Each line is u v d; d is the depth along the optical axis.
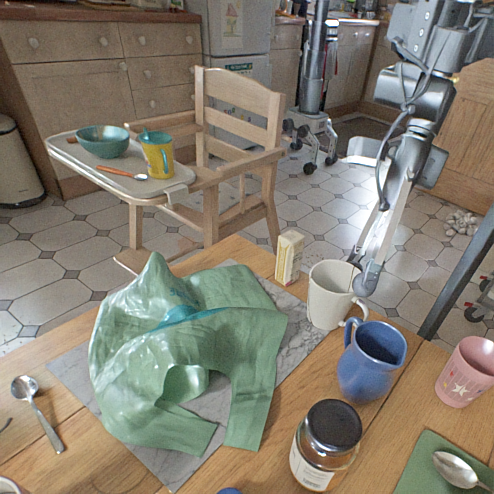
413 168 0.455
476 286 2.044
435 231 2.458
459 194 2.745
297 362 0.535
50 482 0.378
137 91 2.092
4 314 1.454
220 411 0.461
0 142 1.769
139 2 1.954
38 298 1.541
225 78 1.088
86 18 1.704
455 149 2.594
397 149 0.468
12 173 1.877
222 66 2.384
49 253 1.762
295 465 0.388
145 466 0.403
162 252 1.888
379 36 3.832
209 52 2.320
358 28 3.534
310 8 3.605
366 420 0.482
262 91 1.034
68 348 0.502
